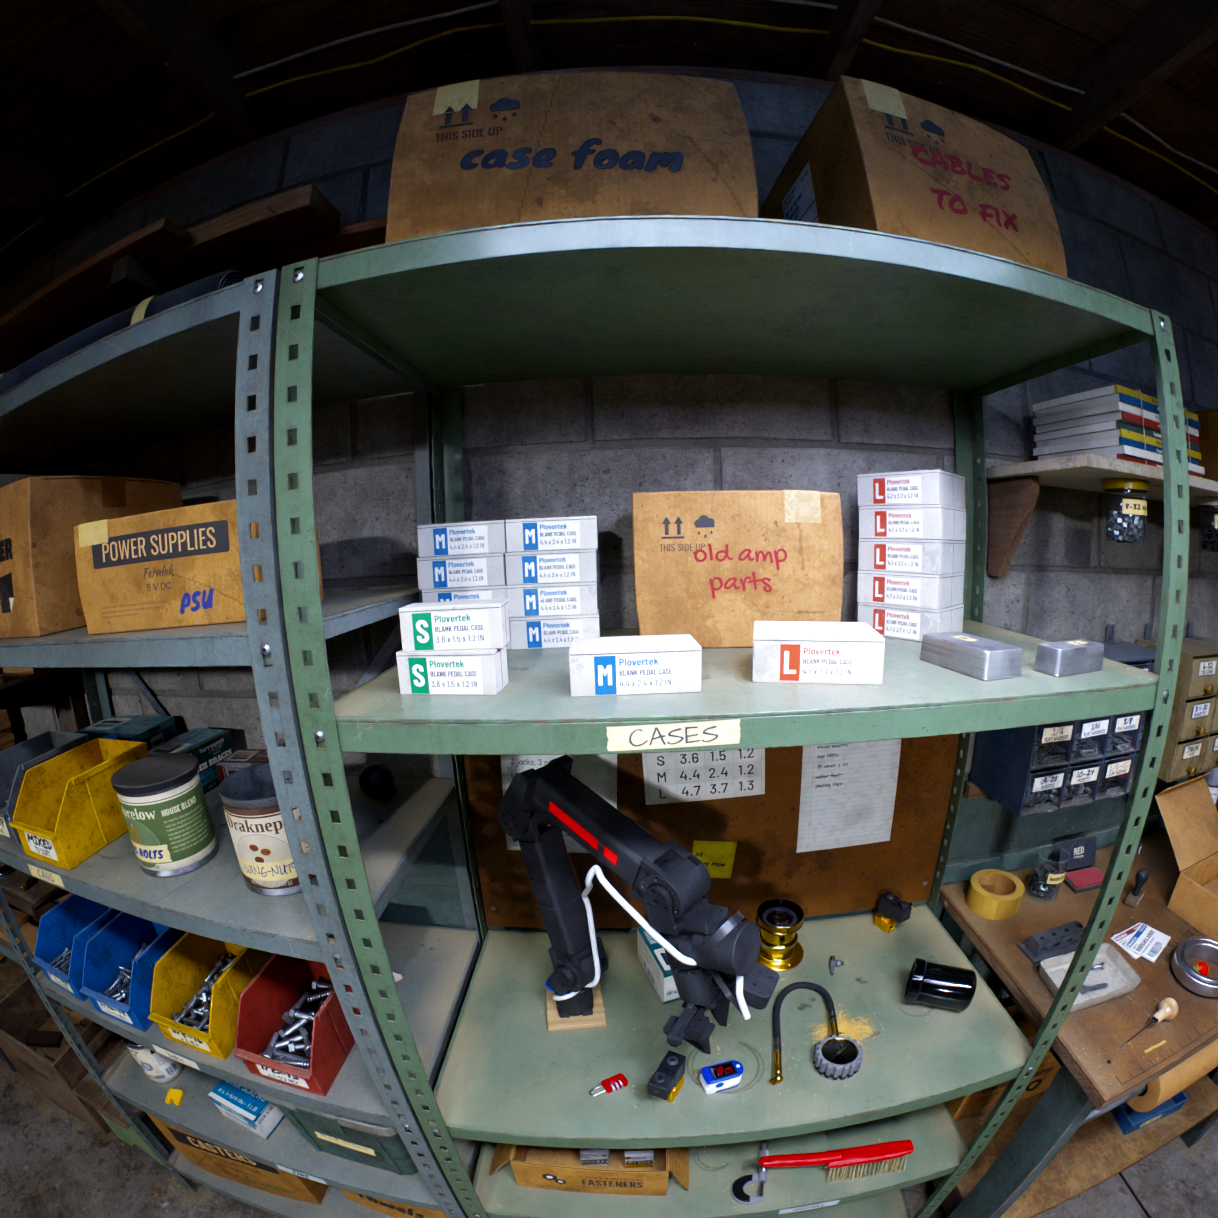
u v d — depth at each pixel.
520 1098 0.610
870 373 0.757
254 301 0.379
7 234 0.688
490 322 0.572
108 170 0.641
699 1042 0.592
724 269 0.455
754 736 0.439
